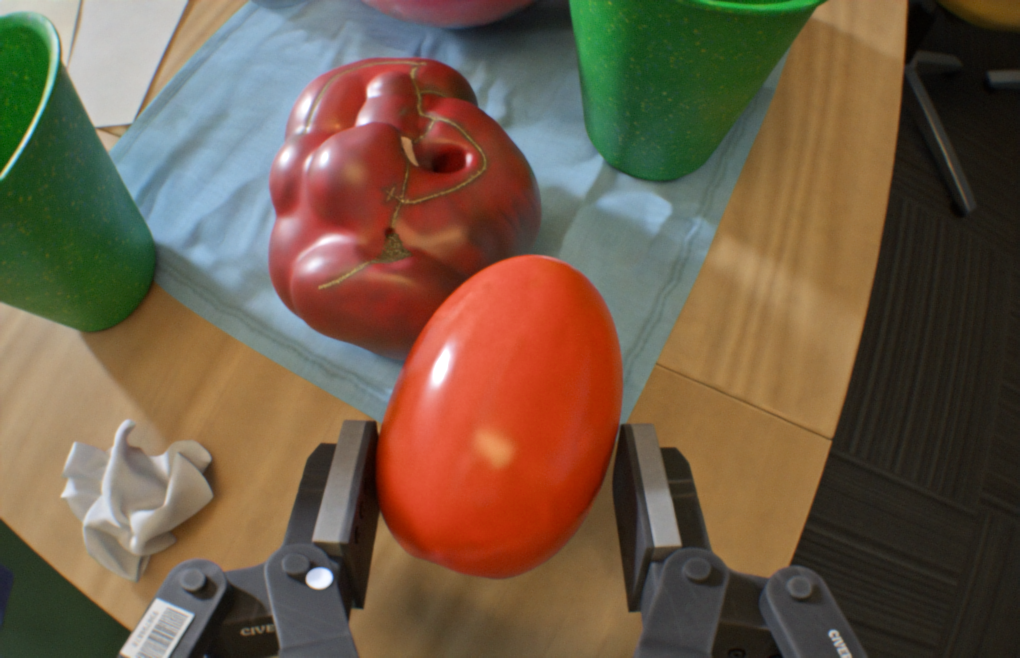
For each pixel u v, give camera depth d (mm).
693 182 248
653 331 226
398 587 197
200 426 216
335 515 125
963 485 904
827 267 235
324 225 188
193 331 229
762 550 198
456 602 195
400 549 201
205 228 244
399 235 185
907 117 1184
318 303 182
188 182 253
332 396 220
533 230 210
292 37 281
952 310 1021
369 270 180
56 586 460
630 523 136
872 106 265
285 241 195
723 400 217
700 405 217
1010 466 910
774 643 108
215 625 104
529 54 273
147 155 259
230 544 201
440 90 210
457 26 250
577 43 204
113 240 197
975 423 943
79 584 194
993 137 1174
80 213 172
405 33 280
